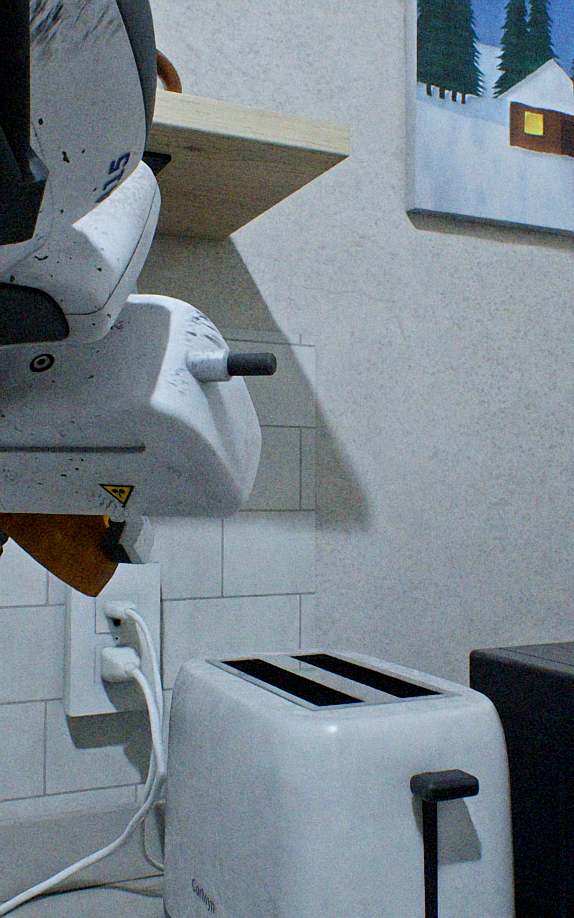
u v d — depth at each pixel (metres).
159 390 0.302
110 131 0.184
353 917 0.517
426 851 0.532
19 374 0.314
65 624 0.774
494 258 0.980
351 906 0.517
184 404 0.306
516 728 0.665
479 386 0.966
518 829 0.661
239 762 0.577
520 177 0.973
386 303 0.924
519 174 0.973
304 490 0.873
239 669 0.724
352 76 0.918
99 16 0.170
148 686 0.687
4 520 0.398
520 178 0.973
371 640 0.903
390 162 0.932
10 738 0.756
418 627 0.925
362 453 0.907
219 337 0.332
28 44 0.150
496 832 0.559
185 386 0.309
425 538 0.932
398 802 0.531
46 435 0.334
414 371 0.934
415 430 0.932
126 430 0.325
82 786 0.779
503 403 0.978
